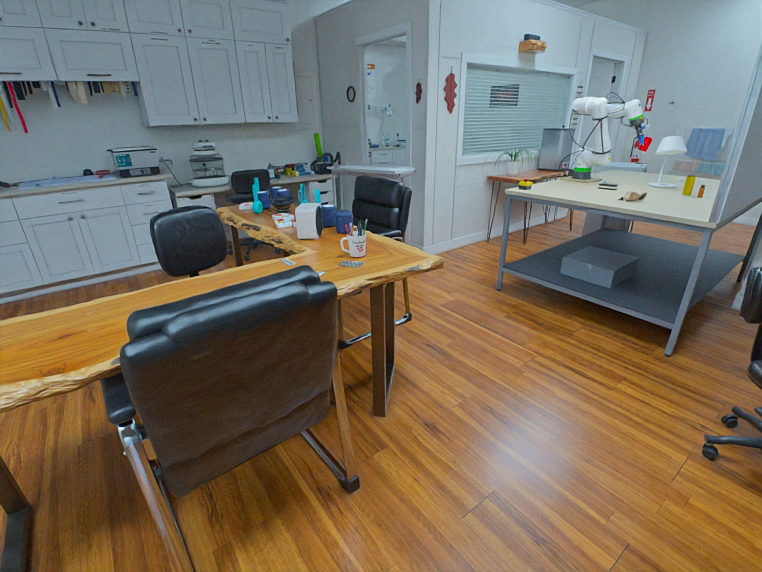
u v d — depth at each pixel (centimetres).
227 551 126.2
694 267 201.3
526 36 373.7
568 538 127.9
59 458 162.3
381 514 138.1
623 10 542.4
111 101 353.5
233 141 430.8
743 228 477.6
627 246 344.9
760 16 431.7
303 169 452.2
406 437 172.1
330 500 143.7
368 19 368.2
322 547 127.4
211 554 125.3
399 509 139.8
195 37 346.9
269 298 91.3
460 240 419.6
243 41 370.2
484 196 422.8
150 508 99.0
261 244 446.8
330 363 115.0
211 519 136.9
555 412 184.3
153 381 79.1
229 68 371.3
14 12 271.4
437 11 311.7
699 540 124.9
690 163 509.9
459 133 368.3
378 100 680.8
